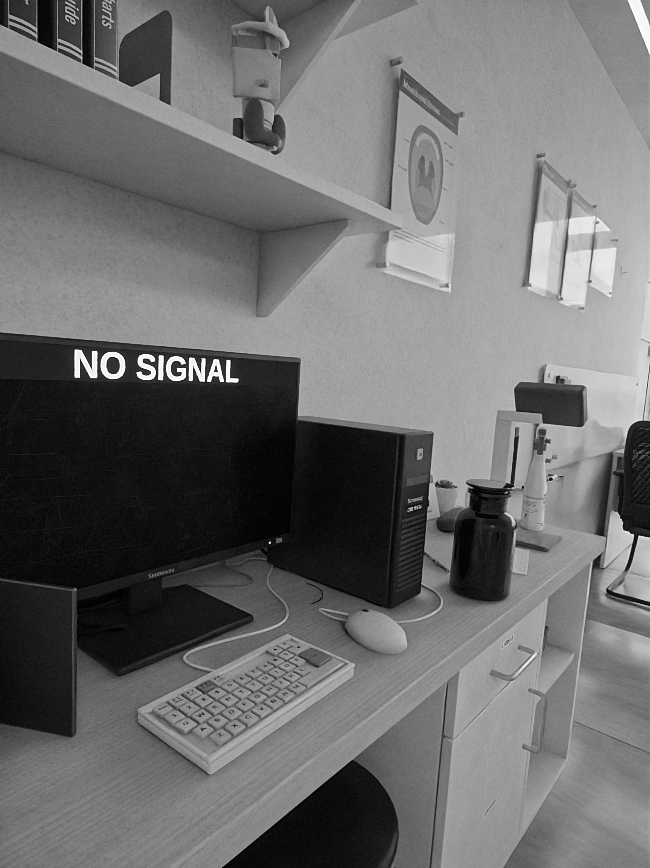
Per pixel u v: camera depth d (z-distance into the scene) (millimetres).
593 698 2020
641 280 3547
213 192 823
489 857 1094
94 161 723
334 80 1161
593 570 3436
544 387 1535
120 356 690
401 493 872
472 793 973
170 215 906
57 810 465
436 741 893
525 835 1389
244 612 830
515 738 1126
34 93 545
